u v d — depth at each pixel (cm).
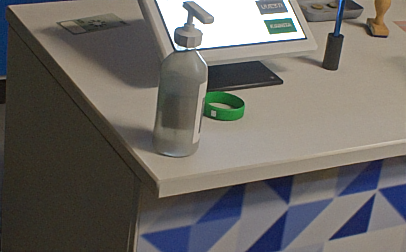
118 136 146.9
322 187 158.8
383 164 162.9
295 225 160.0
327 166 149.9
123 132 147.6
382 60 182.3
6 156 197.3
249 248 157.6
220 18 163.8
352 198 163.2
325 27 193.7
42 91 173.6
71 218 168.6
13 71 186.7
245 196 152.1
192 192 146.8
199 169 140.5
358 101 165.7
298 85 168.7
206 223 150.9
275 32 166.1
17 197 194.2
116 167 148.6
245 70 169.8
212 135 149.8
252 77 167.6
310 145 150.3
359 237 168.5
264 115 157.5
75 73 163.5
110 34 179.3
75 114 160.9
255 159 144.7
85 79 162.0
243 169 142.5
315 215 161.0
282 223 158.4
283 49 165.2
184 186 138.9
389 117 161.7
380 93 169.5
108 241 155.1
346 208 163.7
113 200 151.2
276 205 156.0
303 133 153.5
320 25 194.3
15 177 193.8
